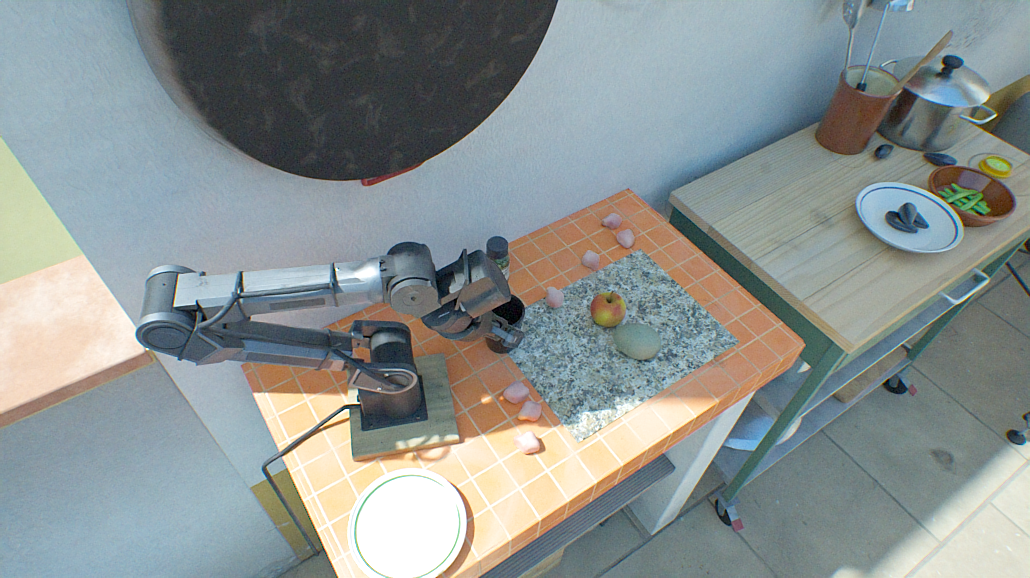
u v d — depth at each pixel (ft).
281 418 3.218
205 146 2.486
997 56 6.802
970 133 4.977
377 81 2.406
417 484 2.979
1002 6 5.978
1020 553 5.679
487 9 2.456
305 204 2.948
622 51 3.461
